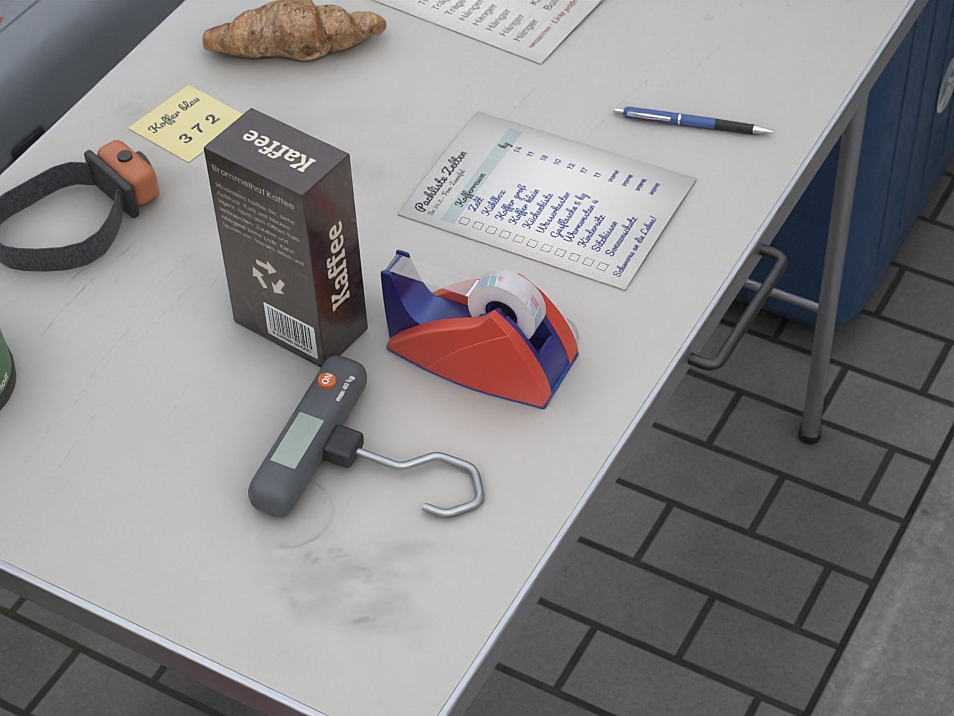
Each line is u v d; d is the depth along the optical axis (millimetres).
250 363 1544
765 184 1667
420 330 1511
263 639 1364
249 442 1488
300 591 1391
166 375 1538
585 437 1481
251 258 1496
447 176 1682
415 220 1649
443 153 1702
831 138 1721
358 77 1782
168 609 1384
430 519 1432
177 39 1829
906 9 1826
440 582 1393
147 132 1738
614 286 1588
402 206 1662
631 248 1614
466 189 1670
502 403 1507
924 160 2475
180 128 1740
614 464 1467
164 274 1615
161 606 1386
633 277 1596
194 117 1750
